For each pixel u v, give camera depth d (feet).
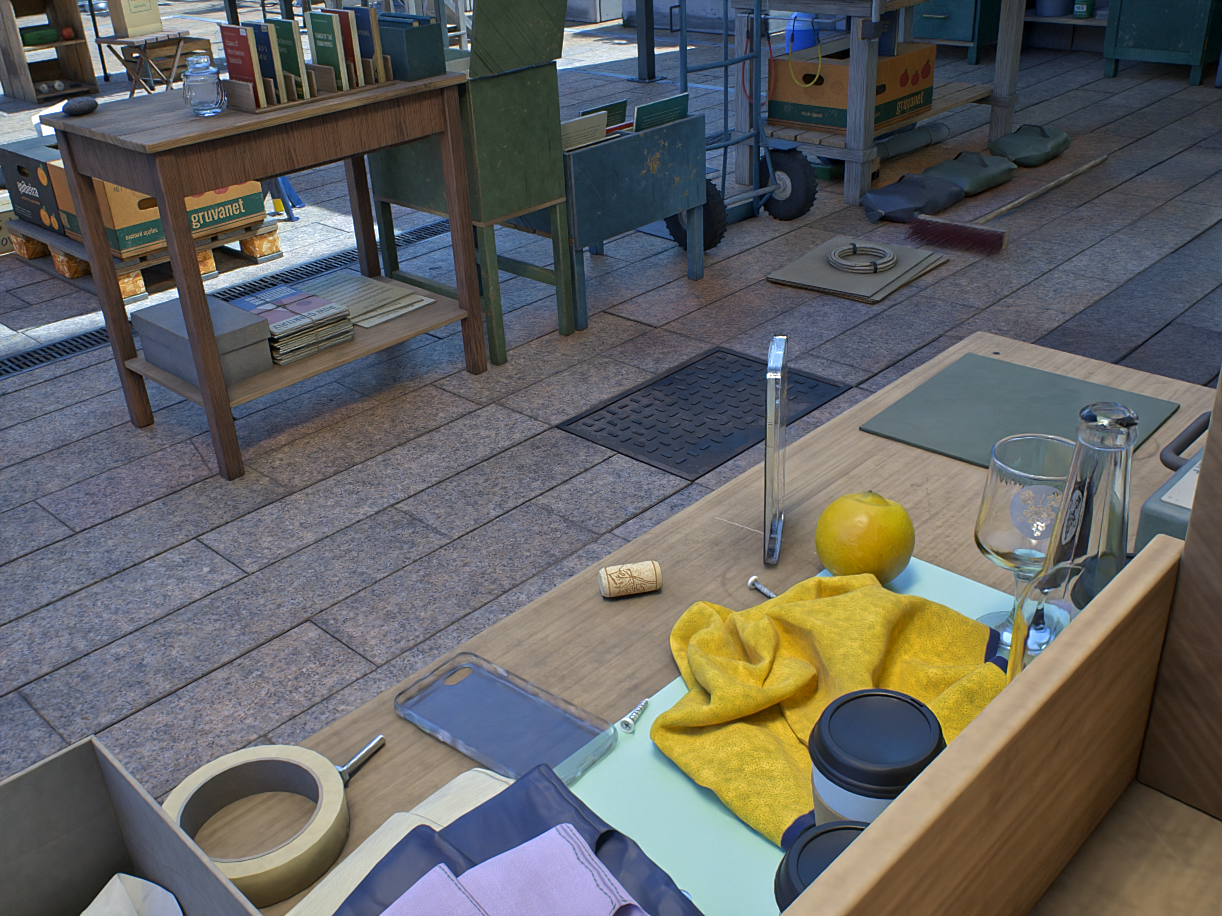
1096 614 0.928
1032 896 0.973
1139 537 2.652
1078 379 3.747
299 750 2.300
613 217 10.823
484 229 9.820
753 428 9.114
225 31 8.175
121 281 12.196
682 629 2.603
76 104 8.363
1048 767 0.898
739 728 2.312
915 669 2.472
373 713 2.511
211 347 8.323
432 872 1.868
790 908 0.694
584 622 2.760
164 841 1.790
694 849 2.129
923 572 2.863
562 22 9.607
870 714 1.905
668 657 2.628
